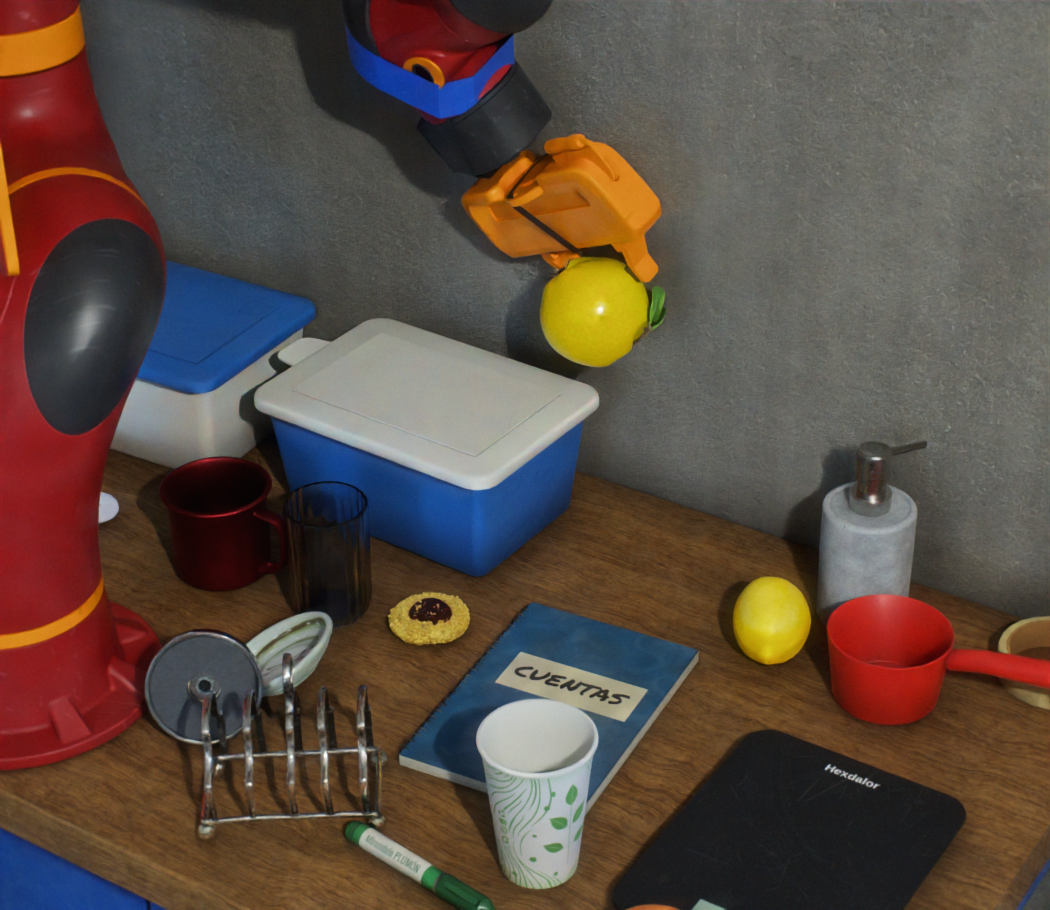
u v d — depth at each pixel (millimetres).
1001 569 1712
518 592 1751
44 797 1539
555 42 1718
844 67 1587
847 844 1467
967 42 1525
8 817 1556
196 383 1817
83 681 1597
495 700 1614
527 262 1837
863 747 1583
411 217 1886
